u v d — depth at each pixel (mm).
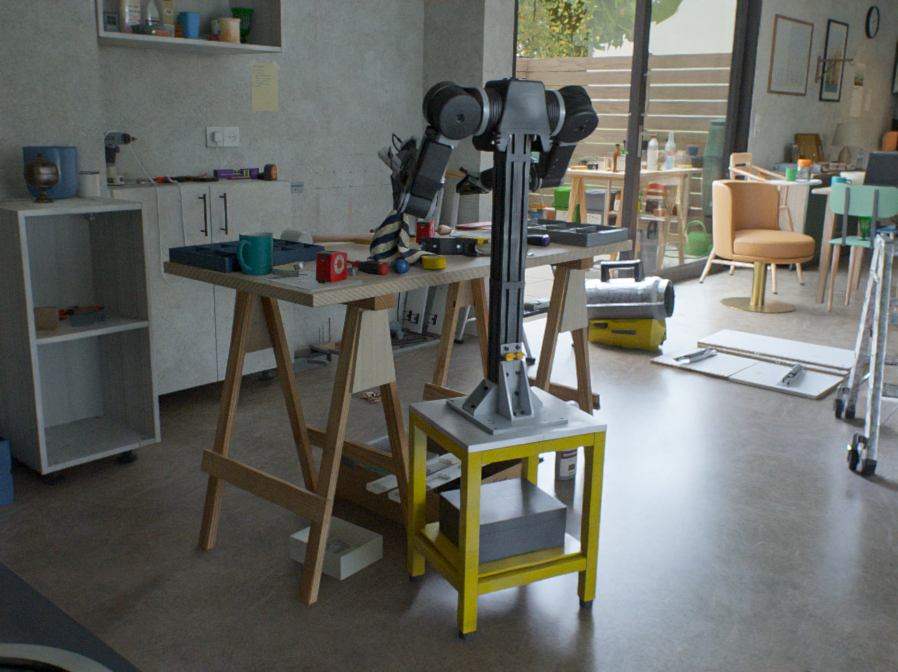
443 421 2064
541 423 2035
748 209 5971
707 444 3304
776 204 5931
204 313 3559
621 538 2545
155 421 2981
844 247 7910
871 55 8868
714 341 4689
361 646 1999
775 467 3097
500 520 2071
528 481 2296
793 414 3668
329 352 4257
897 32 9348
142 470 2948
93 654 584
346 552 2422
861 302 6033
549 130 1965
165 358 3461
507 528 2085
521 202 2014
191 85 3784
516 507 2140
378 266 2153
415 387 3918
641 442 3309
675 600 2221
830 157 8499
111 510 2649
